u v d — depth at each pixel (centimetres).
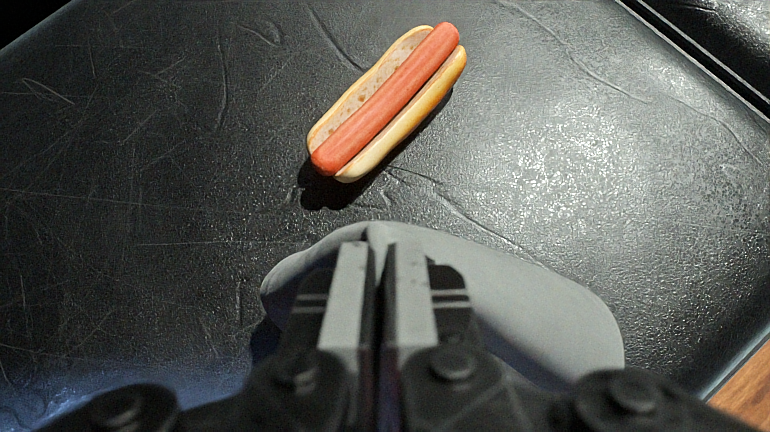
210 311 32.7
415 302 7.7
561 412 6.0
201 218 34.7
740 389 70.4
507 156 34.1
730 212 32.1
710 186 32.7
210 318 32.5
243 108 36.8
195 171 35.7
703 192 32.6
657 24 39.7
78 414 5.5
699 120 34.1
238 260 33.6
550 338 13.0
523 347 12.7
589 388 5.6
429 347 6.4
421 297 7.8
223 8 39.9
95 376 32.0
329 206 33.9
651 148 33.7
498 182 33.5
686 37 38.4
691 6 37.8
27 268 34.8
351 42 37.8
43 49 40.8
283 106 36.6
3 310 34.0
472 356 6.2
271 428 5.2
